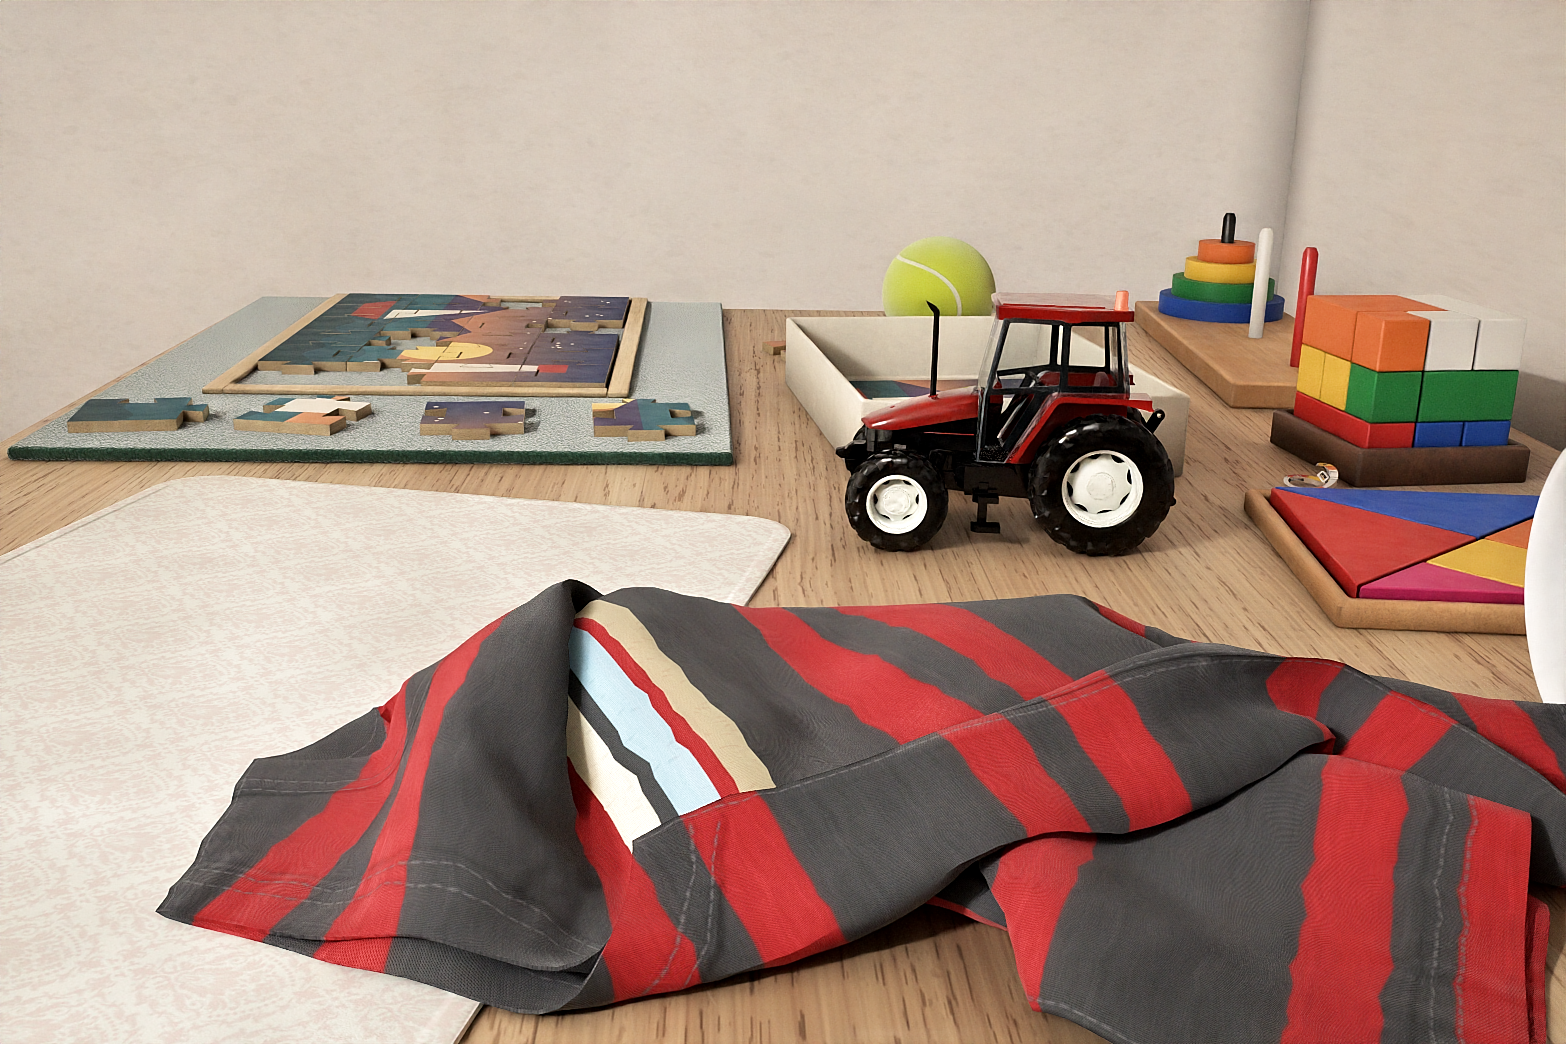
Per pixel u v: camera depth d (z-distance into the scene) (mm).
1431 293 919
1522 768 348
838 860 319
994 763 339
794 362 806
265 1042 283
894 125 1133
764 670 407
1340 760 356
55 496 612
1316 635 496
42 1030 285
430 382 775
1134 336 996
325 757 391
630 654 382
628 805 353
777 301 1168
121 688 432
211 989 298
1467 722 400
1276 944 312
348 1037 285
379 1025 289
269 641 468
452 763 334
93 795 372
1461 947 311
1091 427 550
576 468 667
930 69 1123
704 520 594
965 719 368
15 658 451
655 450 674
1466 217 876
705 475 661
